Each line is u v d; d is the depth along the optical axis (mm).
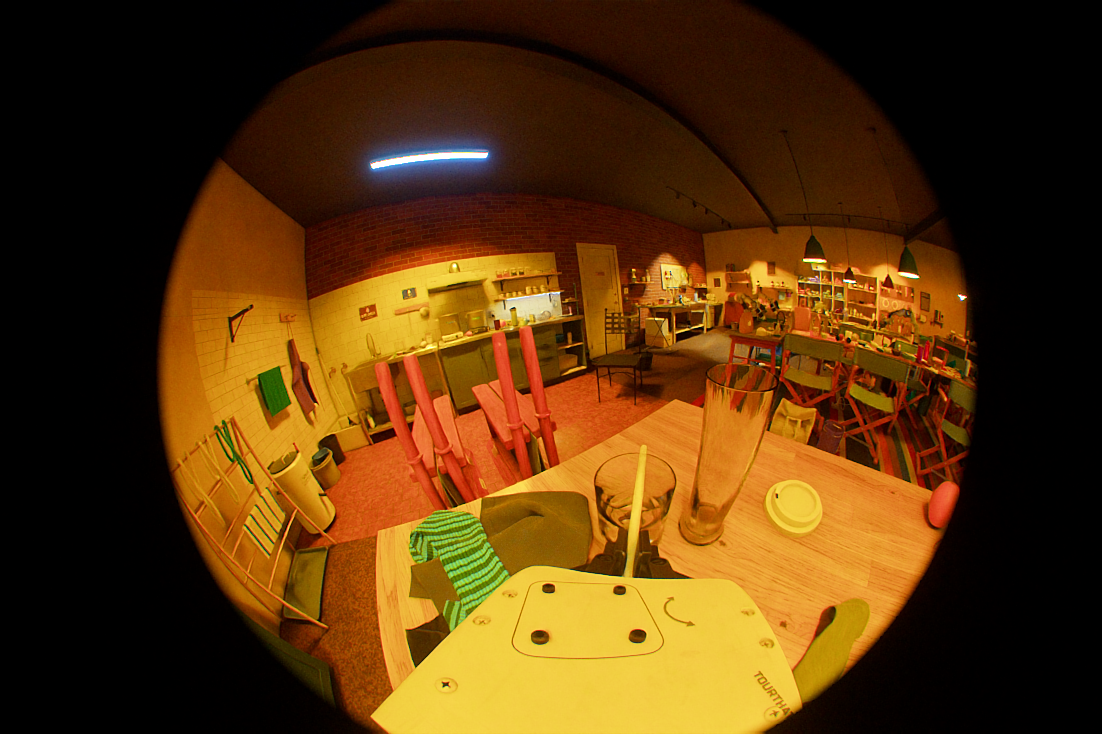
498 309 3179
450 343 2366
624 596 54
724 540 175
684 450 344
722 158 1669
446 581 158
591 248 3780
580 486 310
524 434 455
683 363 3436
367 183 1342
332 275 1783
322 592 353
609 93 844
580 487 308
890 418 483
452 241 2597
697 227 5080
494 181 2365
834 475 168
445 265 2636
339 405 2134
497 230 2883
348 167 934
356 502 1164
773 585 97
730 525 190
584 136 1617
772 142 983
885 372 545
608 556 100
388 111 598
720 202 3133
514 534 212
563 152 1918
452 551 190
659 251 4747
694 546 182
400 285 2371
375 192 1581
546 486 317
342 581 508
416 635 84
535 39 359
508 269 2965
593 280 3955
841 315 2846
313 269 1580
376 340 2337
